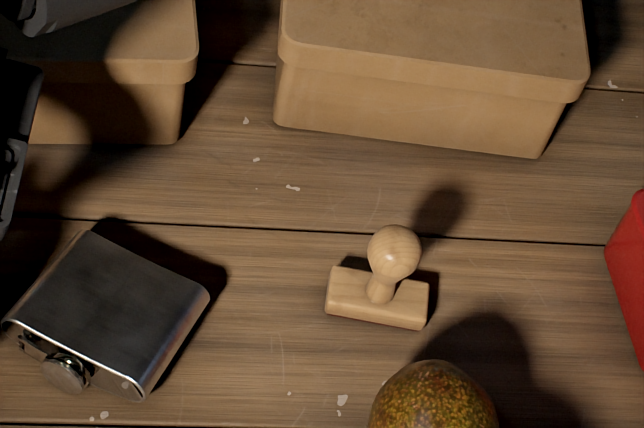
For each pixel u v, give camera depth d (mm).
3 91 652
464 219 835
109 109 790
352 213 822
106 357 699
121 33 761
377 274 735
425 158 861
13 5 558
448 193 846
